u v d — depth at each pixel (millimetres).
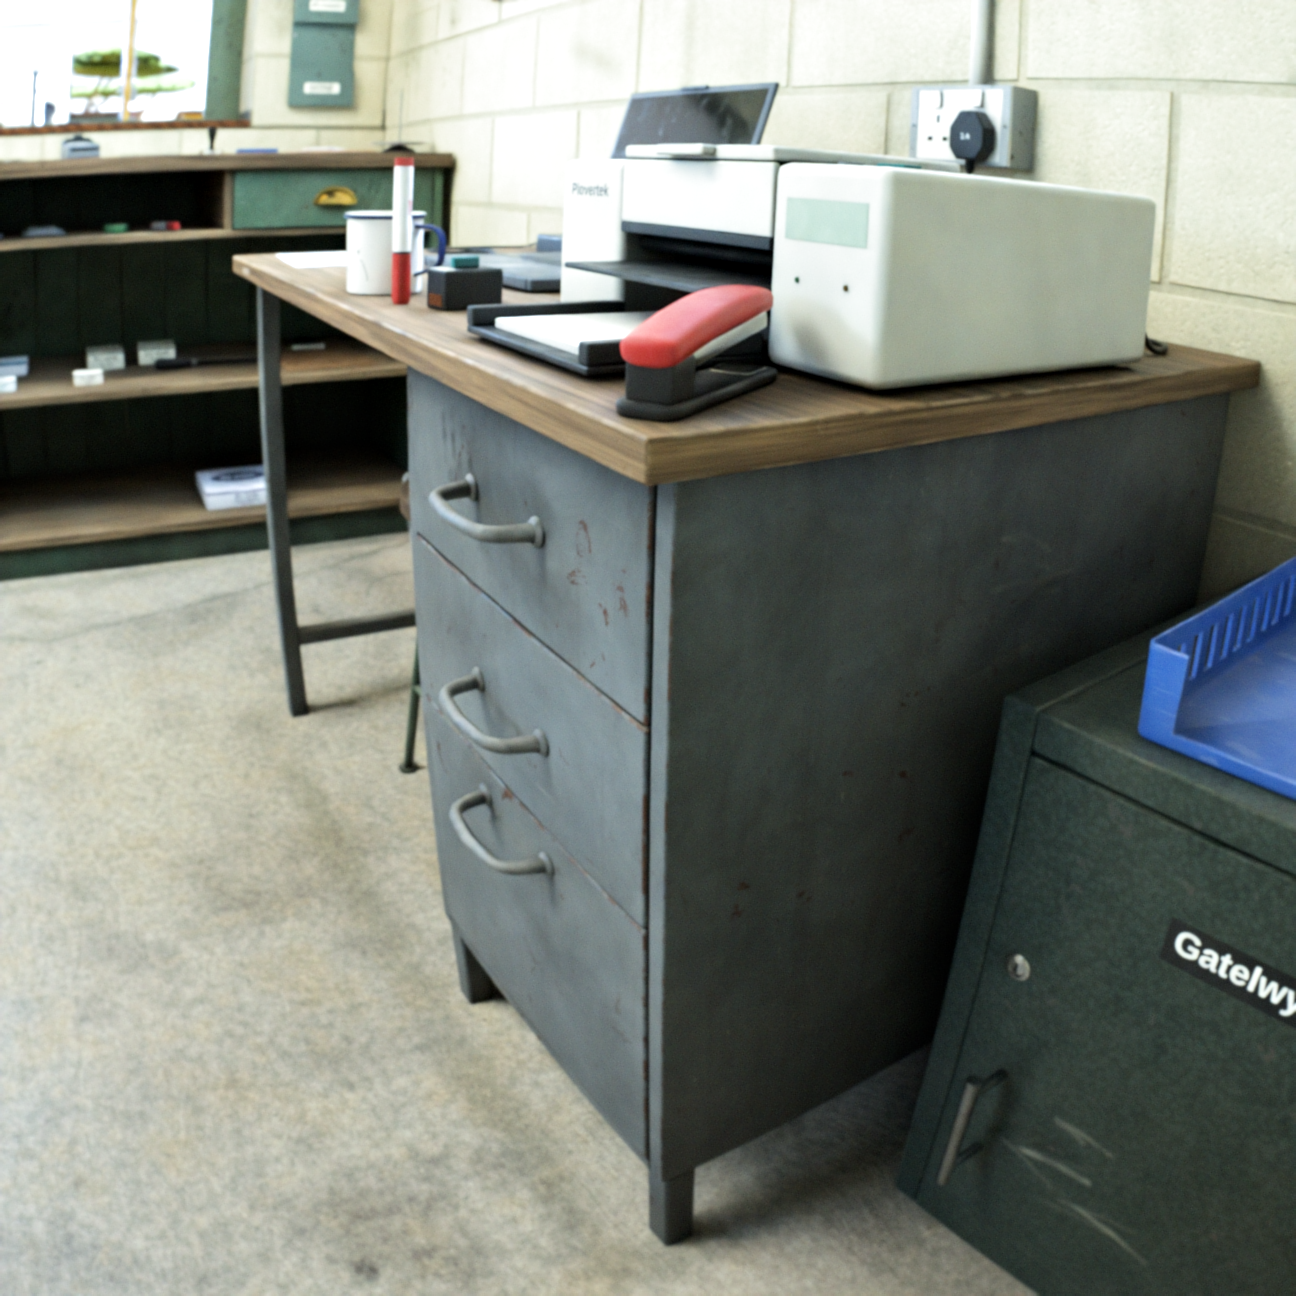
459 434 771
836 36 1311
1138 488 818
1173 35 924
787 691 616
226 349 2514
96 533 2002
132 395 2012
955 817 757
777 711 615
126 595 1932
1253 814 501
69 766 1291
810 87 1366
